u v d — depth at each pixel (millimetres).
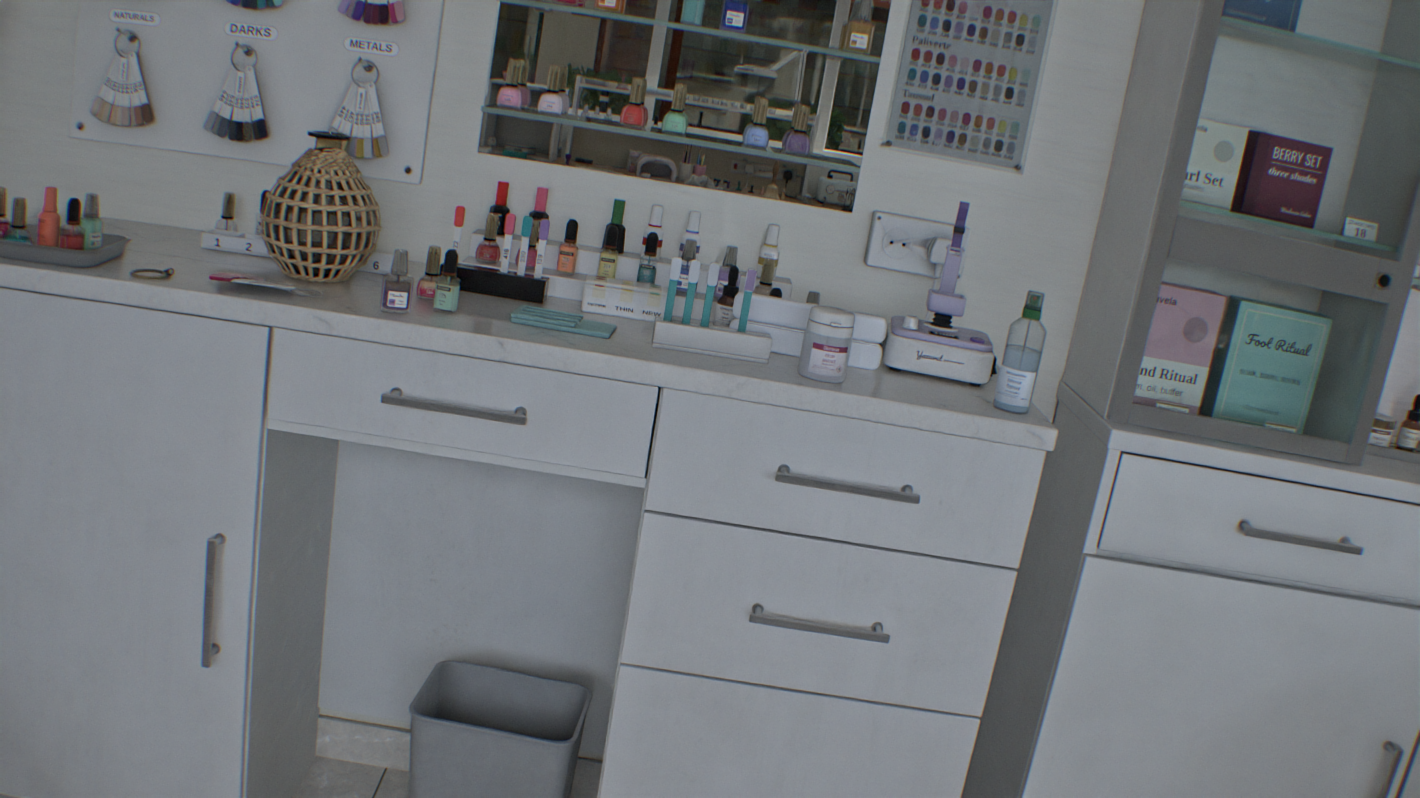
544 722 2210
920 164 2133
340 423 1789
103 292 1715
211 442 1797
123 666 1895
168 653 1888
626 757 1929
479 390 1775
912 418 1761
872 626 1867
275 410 1784
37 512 1827
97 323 1749
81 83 2076
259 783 2048
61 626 1877
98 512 1827
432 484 2272
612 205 2154
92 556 1846
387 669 2371
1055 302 2196
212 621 1835
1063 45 2076
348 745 2427
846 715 1909
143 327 1751
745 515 1824
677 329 1822
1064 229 2161
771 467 1804
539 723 2211
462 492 2275
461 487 2273
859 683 1894
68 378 1771
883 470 1804
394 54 2067
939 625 1868
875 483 1810
